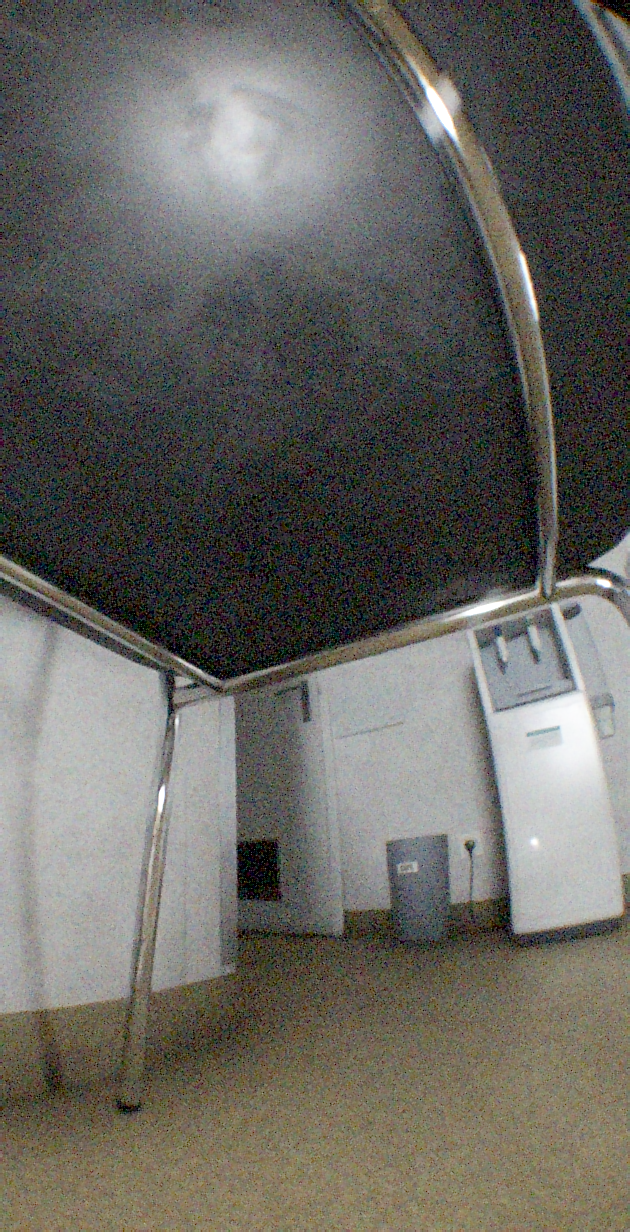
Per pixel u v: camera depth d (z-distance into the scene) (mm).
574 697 963
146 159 73
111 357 143
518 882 917
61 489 206
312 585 282
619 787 1071
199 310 126
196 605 305
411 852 1282
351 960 1064
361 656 334
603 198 50
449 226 85
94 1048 400
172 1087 379
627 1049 236
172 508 222
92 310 124
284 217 93
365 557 255
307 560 260
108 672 594
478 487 196
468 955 896
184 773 661
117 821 539
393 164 69
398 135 59
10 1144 222
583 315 98
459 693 1560
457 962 851
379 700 1761
